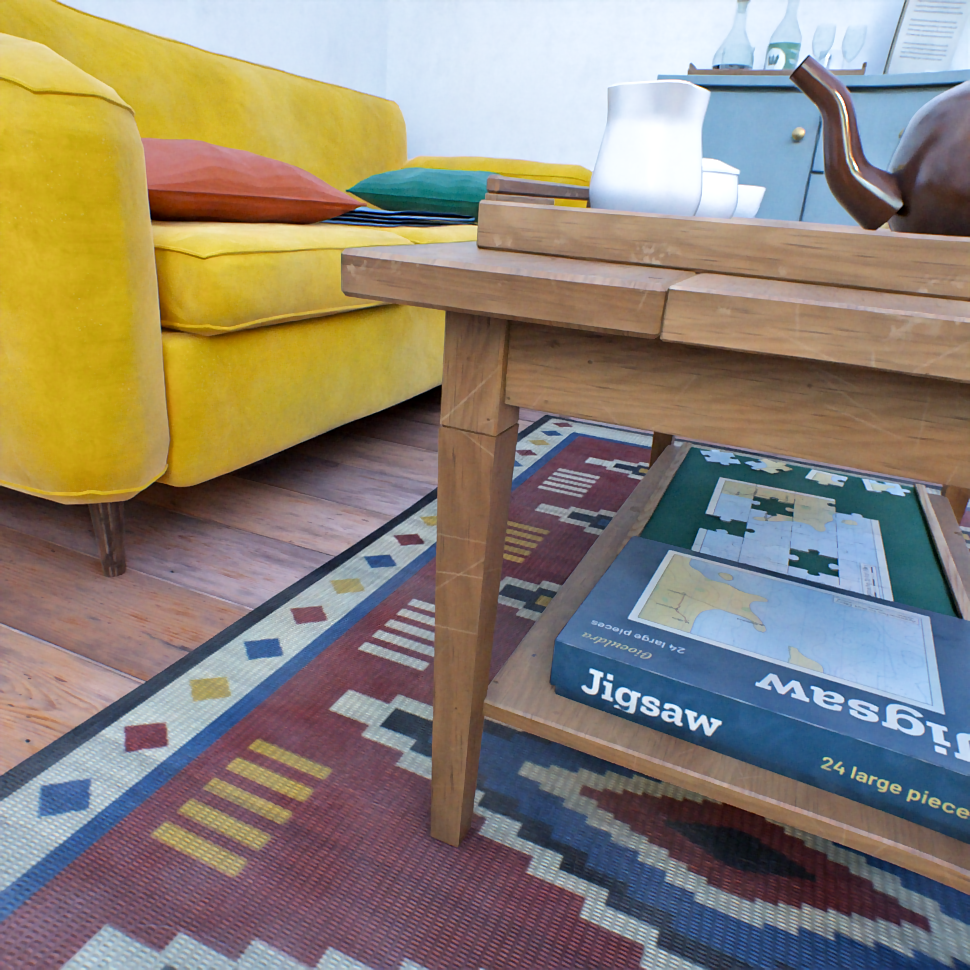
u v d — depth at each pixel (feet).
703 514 3.029
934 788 1.522
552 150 8.081
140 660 2.610
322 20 7.411
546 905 1.798
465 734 1.797
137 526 3.581
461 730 1.798
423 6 8.181
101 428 2.685
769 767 1.685
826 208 5.992
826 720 1.611
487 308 1.266
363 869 1.856
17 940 1.658
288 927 1.699
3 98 2.291
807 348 1.082
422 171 6.225
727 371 1.304
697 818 2.089
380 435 5.153
